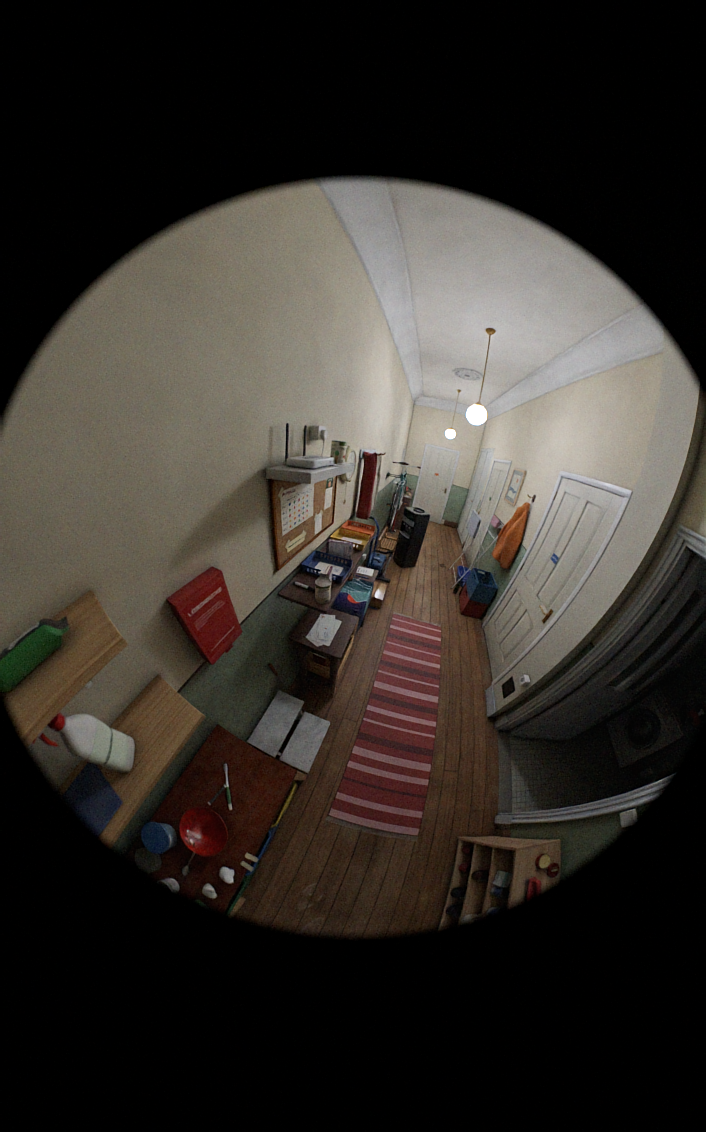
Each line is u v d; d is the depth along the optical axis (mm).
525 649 1483
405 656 2064
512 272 384
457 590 3191
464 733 1350
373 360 1261
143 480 299
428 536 4941
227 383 397
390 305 1050
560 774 812
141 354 169
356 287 628
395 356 1774
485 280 544
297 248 246
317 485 1106
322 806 835
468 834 611
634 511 573
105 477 216
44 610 123
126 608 309
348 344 855
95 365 104
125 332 114
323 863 477
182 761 437
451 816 758
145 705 310
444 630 2434
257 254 187
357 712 1513
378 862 502
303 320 499
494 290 604
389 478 3659
